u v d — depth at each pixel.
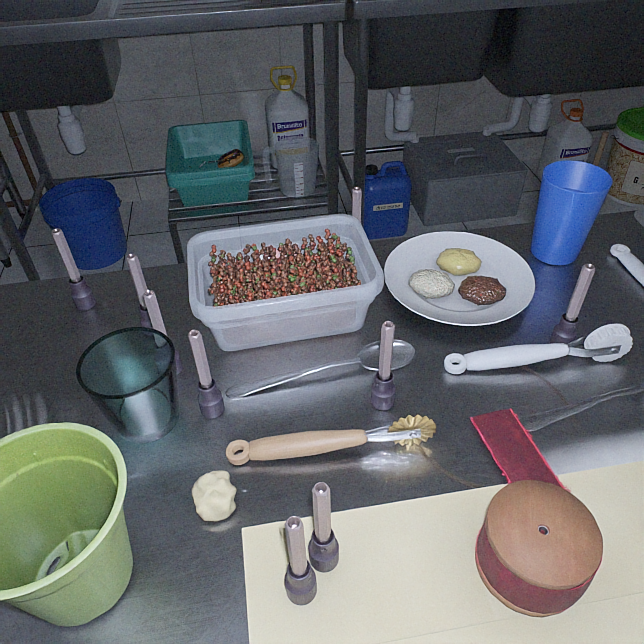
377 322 0.623
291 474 0.487
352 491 0.474
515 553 0.377
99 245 2.079
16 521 0.406
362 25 1.628
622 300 0.641
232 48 2.145
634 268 0.668
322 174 2.180
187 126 2.170
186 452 0.505
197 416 0.534
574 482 0.473
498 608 0.402
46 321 0.636
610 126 2.561
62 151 2.299
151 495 0.475
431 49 1.746
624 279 0.667
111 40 1.773
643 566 0.422
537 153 2.677
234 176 1.936
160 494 0.476
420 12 1.600
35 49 1.564
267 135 2.397
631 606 0.401
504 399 0.541
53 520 0.430
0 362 0.591
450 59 1.778
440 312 0.613
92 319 0.637
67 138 1.937
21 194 2.392
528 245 0.720
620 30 1.782
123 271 0.699
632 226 0.746
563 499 0.404
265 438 0.497
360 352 0.578
